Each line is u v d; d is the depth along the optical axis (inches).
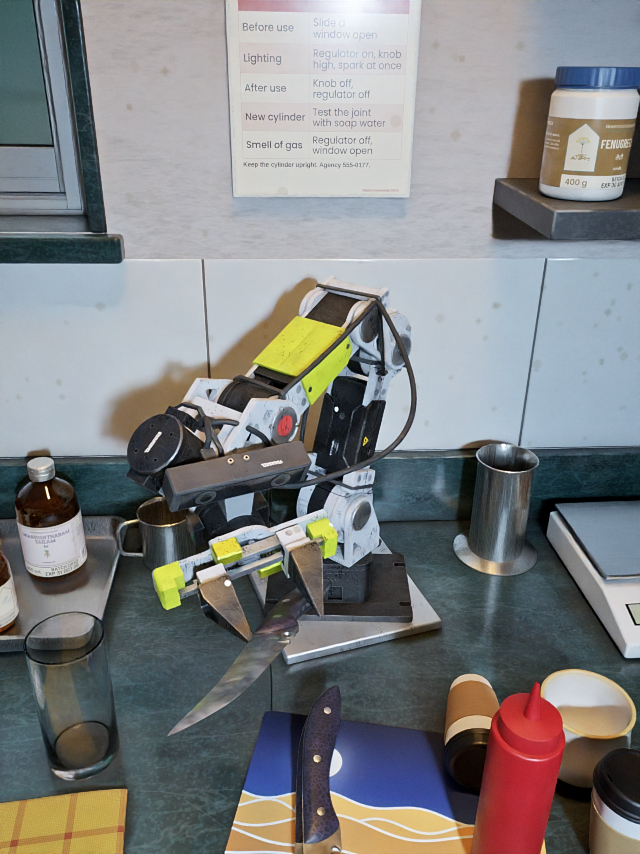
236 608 23.81
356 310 30.11
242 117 34.65
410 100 34.79
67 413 40.90
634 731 30.88
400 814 27.23
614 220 29.52
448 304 39.54
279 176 35.87
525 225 38.06
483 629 36.21
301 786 27.45
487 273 38.94
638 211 29.44
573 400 42.50
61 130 38.76
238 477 24.53
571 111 29.72
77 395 40.48
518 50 34.53
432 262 38.50
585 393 42.35
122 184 35.98
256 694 32.34
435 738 30.27
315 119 34.88
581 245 38.70
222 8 33.05
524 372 41.55
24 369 39.65
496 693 32.58
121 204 36.38
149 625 36.16
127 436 41.74
